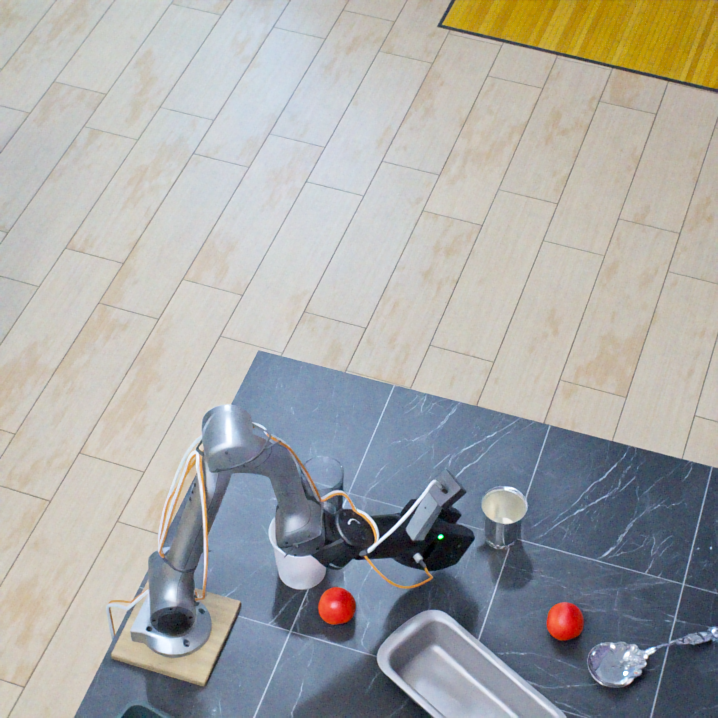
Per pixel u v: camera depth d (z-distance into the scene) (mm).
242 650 2514
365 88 4816
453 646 2489
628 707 2455
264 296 4263
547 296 4271
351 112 4745
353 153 4629
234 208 4479
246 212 4469
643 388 4068
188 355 4128
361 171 4580
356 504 2697
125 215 4457
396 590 2588
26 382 4065
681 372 4103
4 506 3817
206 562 2290
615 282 4306
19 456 3914
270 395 2848
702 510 2694
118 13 5041
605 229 4436
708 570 2617
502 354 4138
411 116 4735
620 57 4914
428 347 4154
